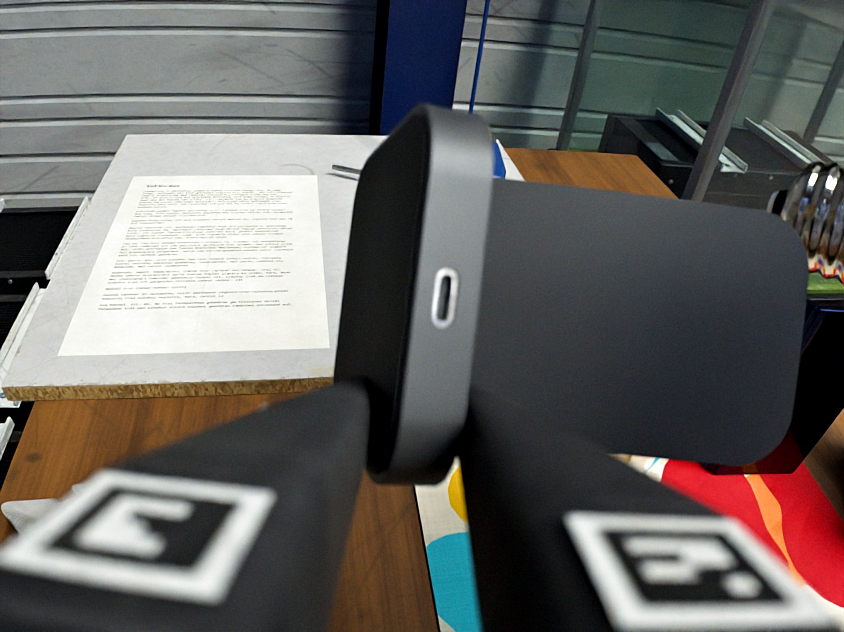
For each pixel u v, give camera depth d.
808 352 0.350
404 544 0.366
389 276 0.112
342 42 1.286
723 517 0.051
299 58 1.293
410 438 0.097
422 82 1.137
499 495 0.063
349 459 0.076
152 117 1.326
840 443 0.467
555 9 1.304
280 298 0.515
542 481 0.059
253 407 0.439
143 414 0.421
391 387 0.101
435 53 1.105
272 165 0.709
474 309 0.099
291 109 1.364
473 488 0.081
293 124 1.389
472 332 0.099
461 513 0.385
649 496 0.054
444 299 0.102
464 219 0.098
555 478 0.059
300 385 0.450
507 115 1.454
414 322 0.096
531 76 1.399
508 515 0.058
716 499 0.410
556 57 1.377
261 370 0.447
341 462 0.070
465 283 0.098
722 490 0.417
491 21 1.307
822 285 1.031
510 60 1.367
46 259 0.982
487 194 0.099
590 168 0.839
